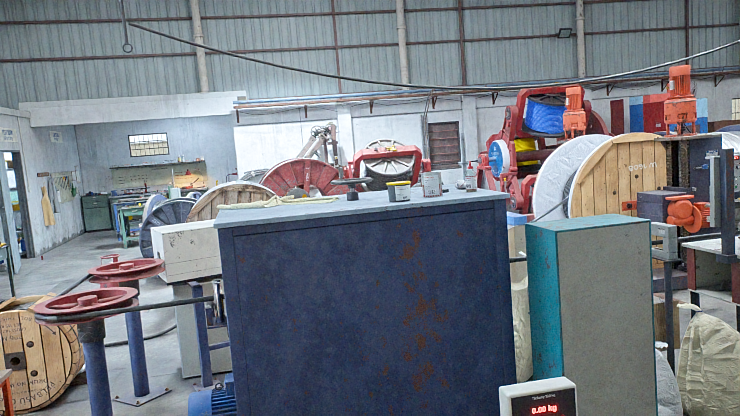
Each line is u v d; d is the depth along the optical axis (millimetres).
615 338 2974
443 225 3119
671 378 3424
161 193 15866
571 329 2921
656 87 15624
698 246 4134
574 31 15312
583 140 7557
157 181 16520
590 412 2985
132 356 4581
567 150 7523
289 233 2961
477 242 3166
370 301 3077
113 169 16297
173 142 16539
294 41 13937
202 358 4665
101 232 15721
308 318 3020
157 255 4964
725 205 3794
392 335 3119
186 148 16622
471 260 3168
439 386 3198
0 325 4462
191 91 13585
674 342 3964
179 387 4770
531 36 15011
